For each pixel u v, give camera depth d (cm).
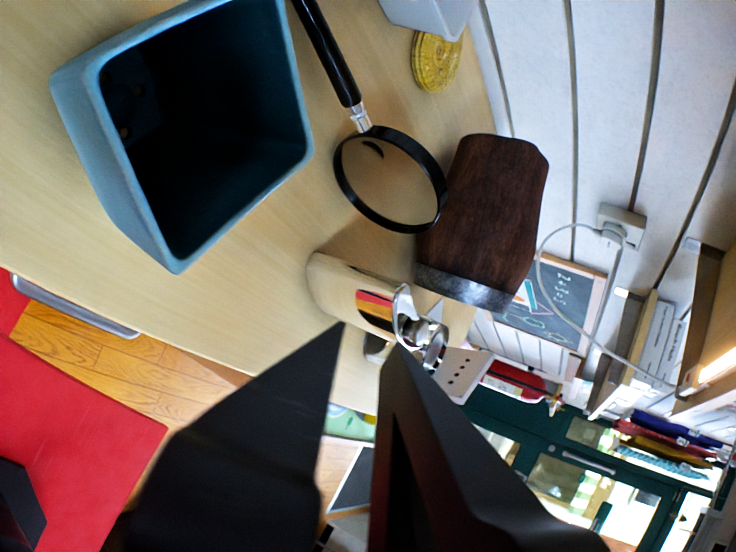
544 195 78.9
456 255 47.2
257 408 7.0
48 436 37.4
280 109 19.7
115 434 45.3
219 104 21.3
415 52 40.3
